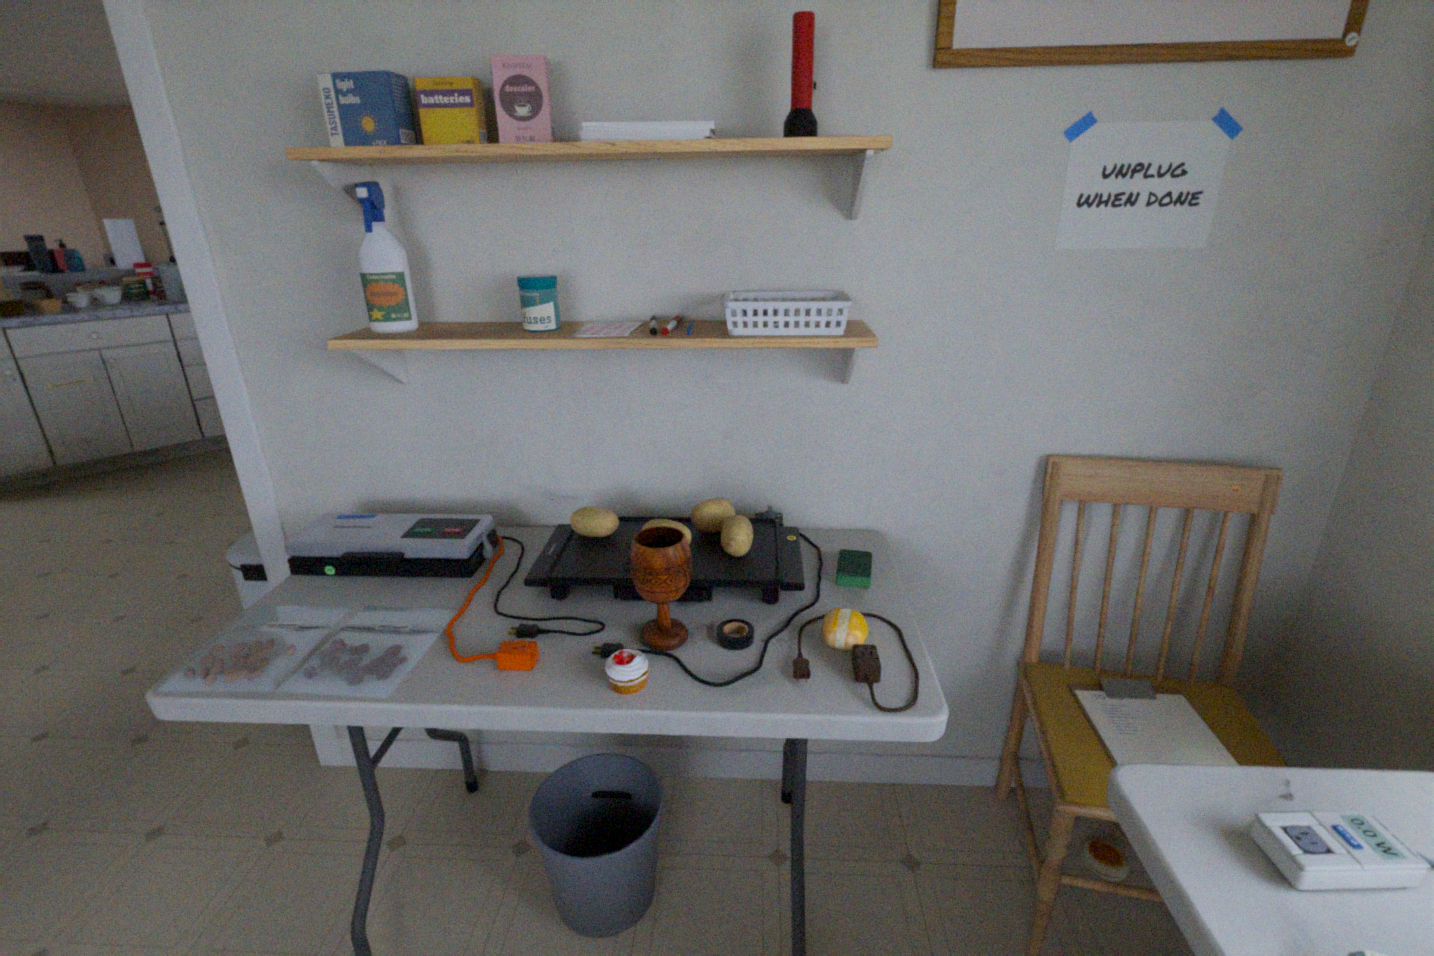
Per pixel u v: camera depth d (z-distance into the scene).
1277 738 1.642
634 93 1.277
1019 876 1.566
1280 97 1.223
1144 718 1.386
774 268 1.375
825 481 1.534
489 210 1.365
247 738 2.008
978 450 1.489
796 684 1.059
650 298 1.410
